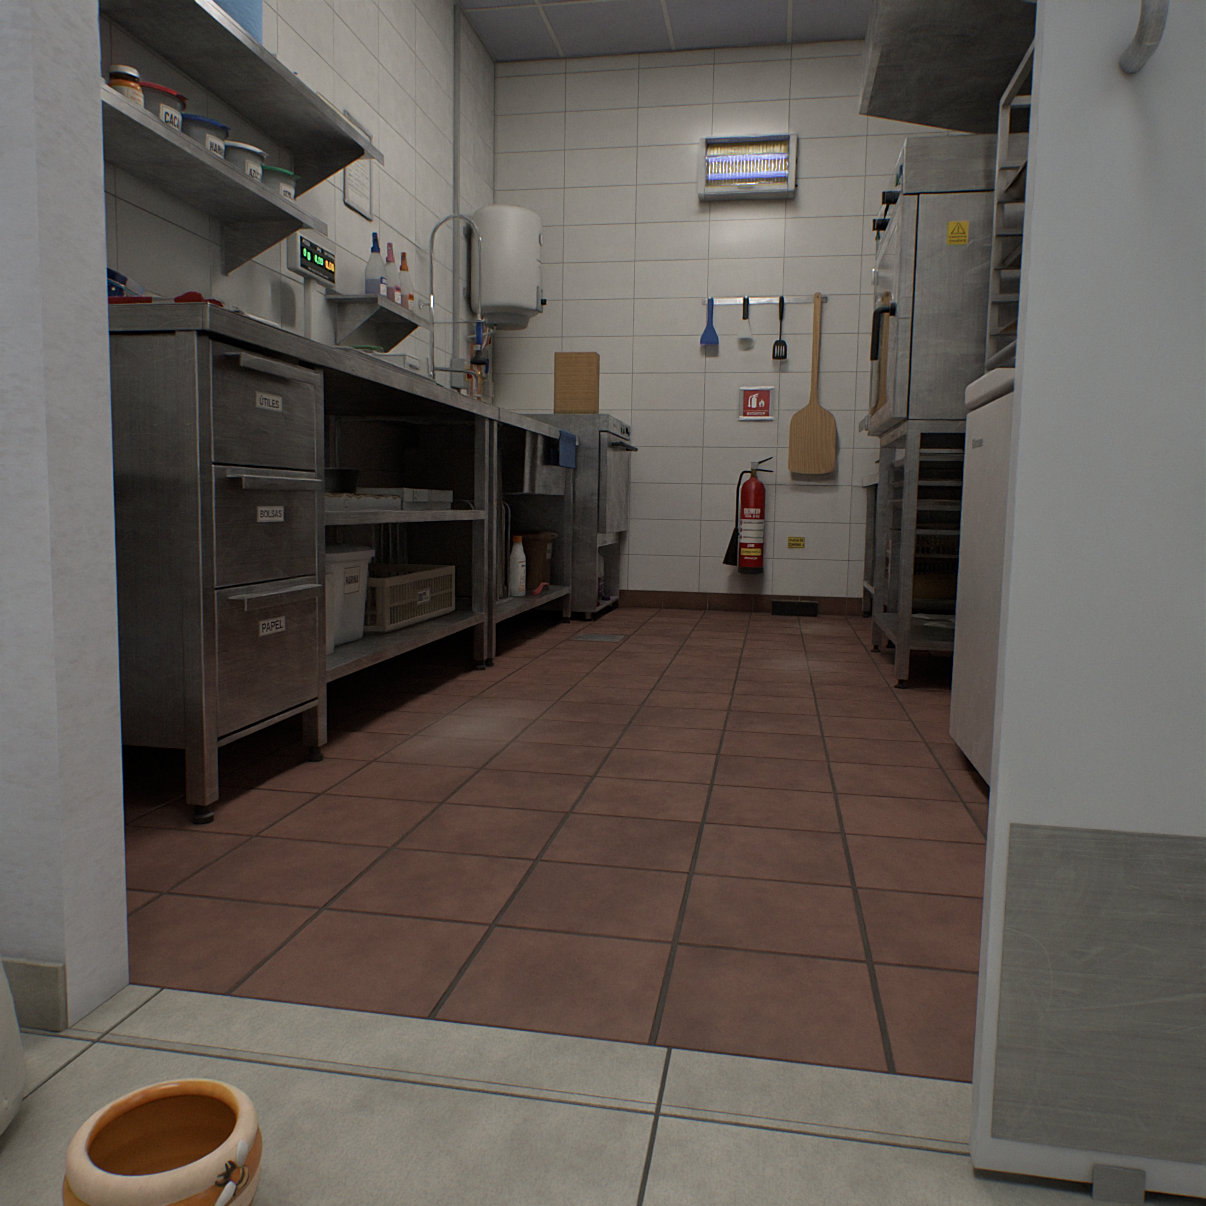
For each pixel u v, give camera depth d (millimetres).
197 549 1662
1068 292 759
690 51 5121
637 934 1307
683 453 5325
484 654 3333
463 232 4892
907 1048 1042
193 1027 1058
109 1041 1029
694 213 5195
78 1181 686
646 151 5210
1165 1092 801
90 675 1065
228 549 1745
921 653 3918
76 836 1053
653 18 4805
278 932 1293
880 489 3859
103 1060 993
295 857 1565
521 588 4094
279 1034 1047
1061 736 791
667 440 5334
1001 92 3752
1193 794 777
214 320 1625
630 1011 1108
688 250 5219
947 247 2989
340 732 2409
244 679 1814
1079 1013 808
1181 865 783
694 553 5366
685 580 5389
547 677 3223
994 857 809
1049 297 762
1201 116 731
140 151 2232
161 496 1684
